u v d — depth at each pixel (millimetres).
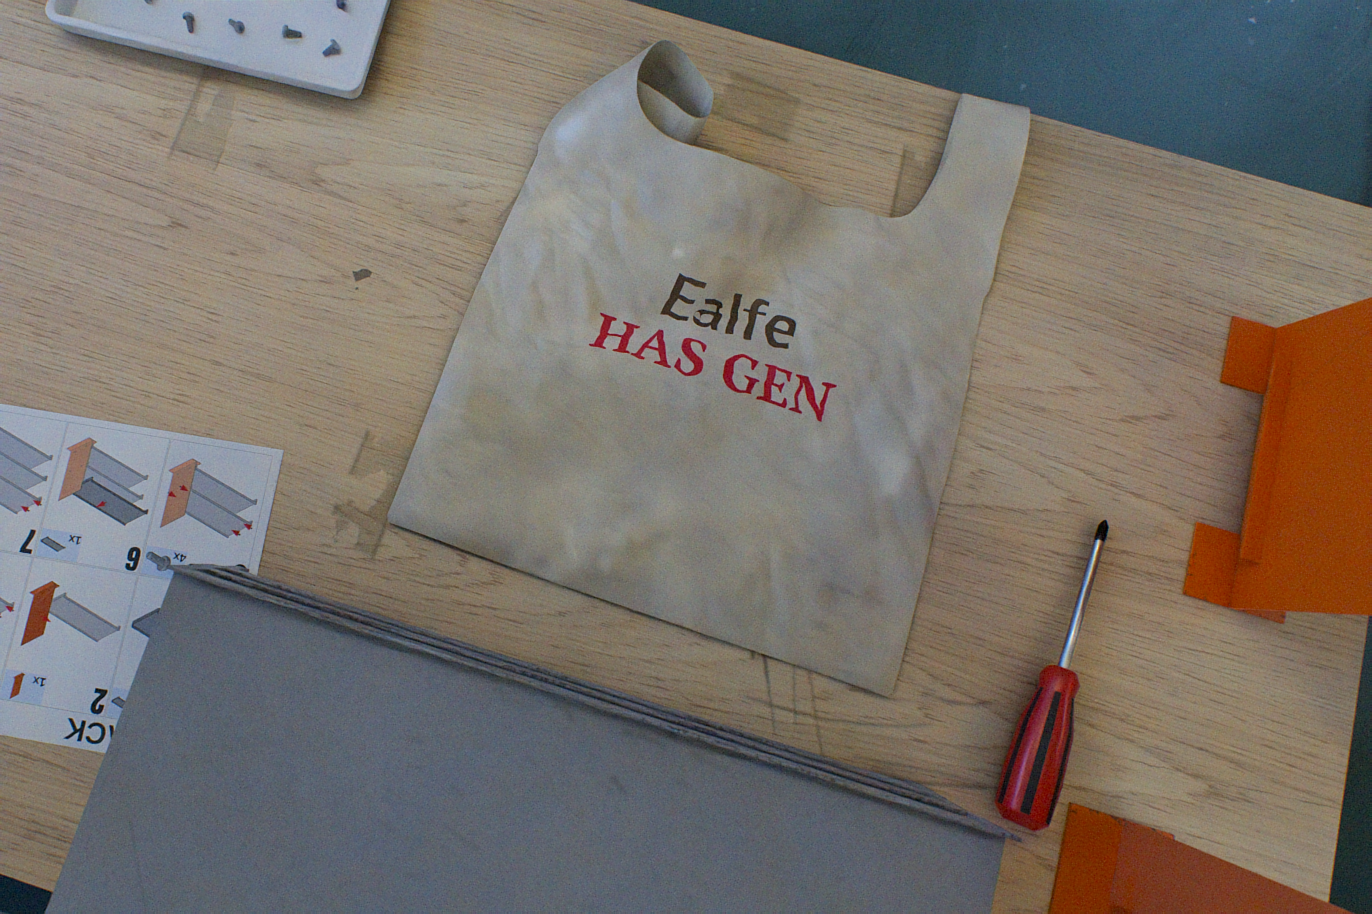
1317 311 528
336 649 402
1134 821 476
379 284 527
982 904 384
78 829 387
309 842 387
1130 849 464
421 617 493
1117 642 493
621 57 555
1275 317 527
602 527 496
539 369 506
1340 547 439
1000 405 517
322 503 504
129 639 489
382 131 545
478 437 502
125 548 498
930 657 491
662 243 509
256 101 548
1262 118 1402
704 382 505
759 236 513
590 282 515
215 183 538
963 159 531
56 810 473
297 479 506
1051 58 1419
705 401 506
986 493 507
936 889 385
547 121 547
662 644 491
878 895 385
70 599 493
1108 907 467
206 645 401
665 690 487
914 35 1425
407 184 539
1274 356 519
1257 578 482
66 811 473
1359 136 1398
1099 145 546
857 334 515
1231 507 507
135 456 507
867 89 552
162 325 522
